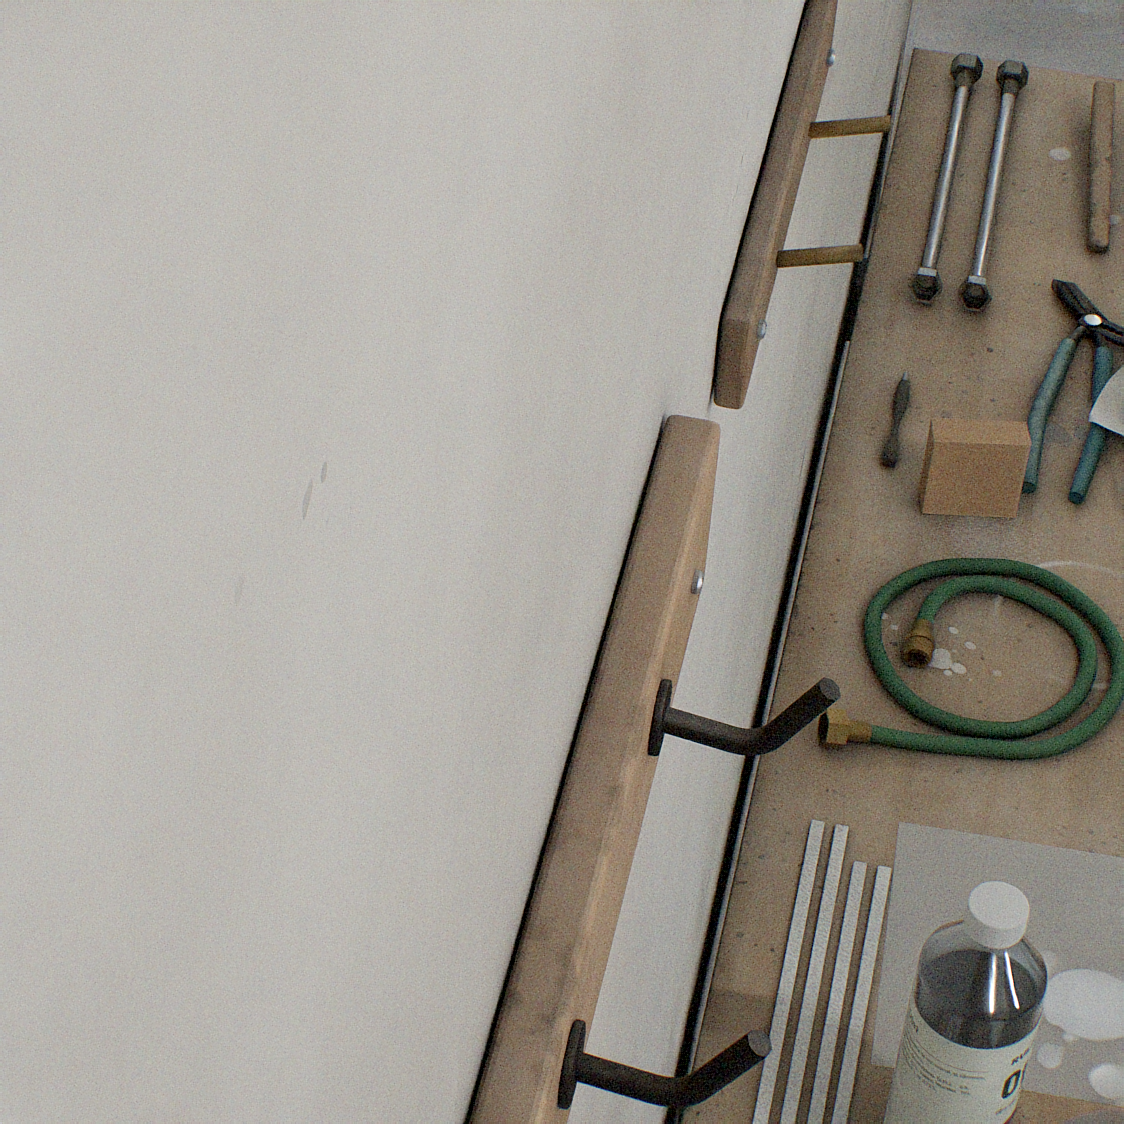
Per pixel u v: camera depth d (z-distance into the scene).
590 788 0.808
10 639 0.284
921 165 2.448
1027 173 2.446
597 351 0.721
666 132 0.788
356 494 0.445
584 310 0.681
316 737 0.447
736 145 1.021
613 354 0.757
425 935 0.603
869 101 2.085
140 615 0.331
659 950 1.402
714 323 1.063
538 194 0.576
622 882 0.851
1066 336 2.290
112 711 0.326
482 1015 0.728
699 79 0.852
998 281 2.338
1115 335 2.276
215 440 0.351
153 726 0.346
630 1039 1.306
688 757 1.360
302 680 0.429
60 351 0.283
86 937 0.332
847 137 1.846
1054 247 2.373
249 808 0.408
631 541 0.896
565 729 0.802
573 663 0.793
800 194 1.451
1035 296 2.325
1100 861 1.897
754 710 1.980
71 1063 0.335
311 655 0.432
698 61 0.840
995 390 2.239
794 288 1.548
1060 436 2.202
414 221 0.452
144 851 0.352
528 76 0.538
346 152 0.395
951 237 2.377
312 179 0.378
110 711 0.325
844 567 2.089
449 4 0.449
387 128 0.419
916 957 1.833
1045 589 2.081
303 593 0.418
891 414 2.213
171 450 0.331
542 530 0.676
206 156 0.324
